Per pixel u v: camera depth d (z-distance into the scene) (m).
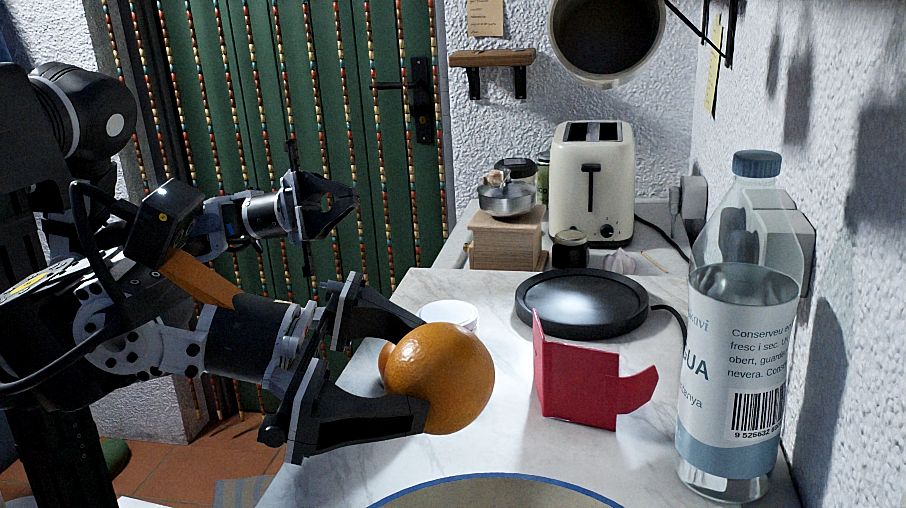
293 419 0.381
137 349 0.423
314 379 0.395
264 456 2.046
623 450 0.679
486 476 0.530
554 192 1.249
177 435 2.108
